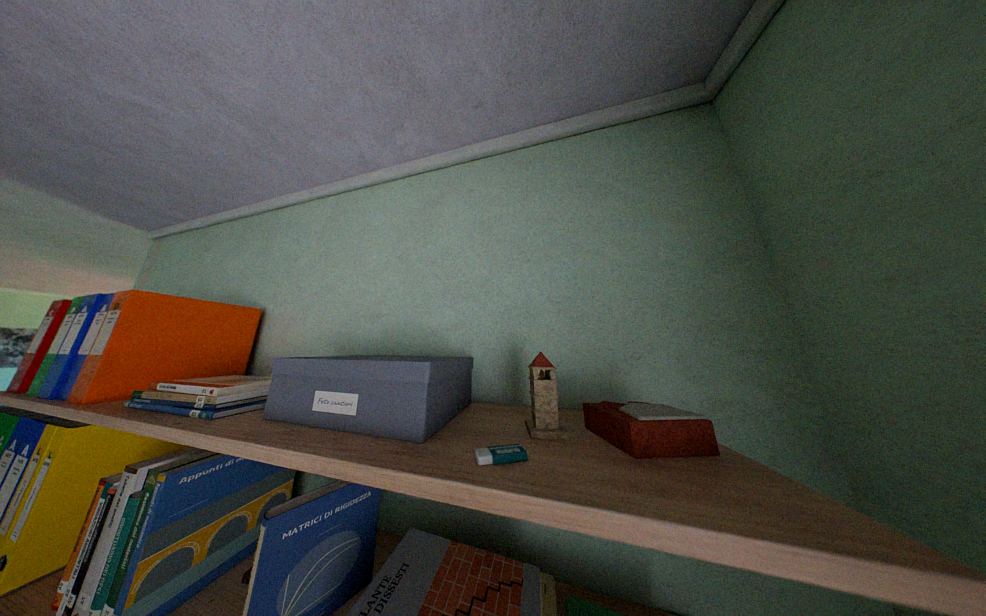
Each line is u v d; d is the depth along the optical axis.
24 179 0.809
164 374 0.532
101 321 0.507
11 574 0.352
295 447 0.254
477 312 0.545
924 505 0.255
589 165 0.556
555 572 0.383
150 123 0.604
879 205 0.276
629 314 0.449
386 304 0.631
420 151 0.683
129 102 0.552
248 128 0.615
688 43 0.439
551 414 0.299
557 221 0.544
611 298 0.466
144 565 0.308
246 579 0.370
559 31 0.424
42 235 1.215
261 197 0.897
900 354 0.266
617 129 0.559
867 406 0.295
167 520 0.329
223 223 1.010
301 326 0.705
